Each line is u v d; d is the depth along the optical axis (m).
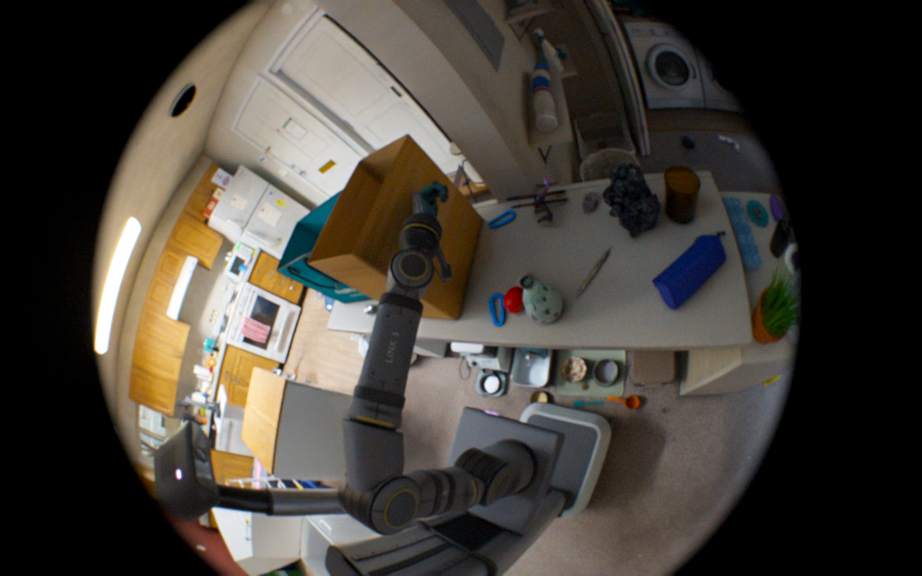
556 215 0.626
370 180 0.674
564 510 0.833
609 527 0.830
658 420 0.937
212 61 0.850
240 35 0.875
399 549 0.366
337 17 0.287
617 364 1.163
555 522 0.995
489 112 0.502
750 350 0.311
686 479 0.713
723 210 0.360
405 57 0.384
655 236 0.458
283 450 1.282
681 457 0.784
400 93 1.805
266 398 1.484
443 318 0.695
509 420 0.659
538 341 0.540
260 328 2.822
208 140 2.223
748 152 0.829
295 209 3.176
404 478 0.291
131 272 1.563
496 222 0.732
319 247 0.574
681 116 1.281
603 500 0.922
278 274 3.134
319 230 0.910
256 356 2.841
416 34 0.333
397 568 0.302
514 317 0.593
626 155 1.113
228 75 1.373
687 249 0.384
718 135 1.035
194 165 2.393
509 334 0.585
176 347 2.146
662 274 0.399
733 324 0.303
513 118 0.621
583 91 1.392
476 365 1.488
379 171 0.673
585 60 1.155
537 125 0.654
